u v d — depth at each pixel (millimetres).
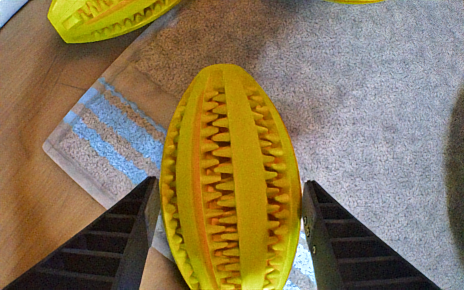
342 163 238
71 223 230
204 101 181
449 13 272
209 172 172
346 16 266
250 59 254
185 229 166
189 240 165
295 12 265
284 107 246
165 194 180
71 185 236
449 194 234
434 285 111
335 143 241
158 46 255
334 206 159
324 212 160
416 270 119
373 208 231
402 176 237
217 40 257
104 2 220
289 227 170
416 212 231
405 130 245
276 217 167
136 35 264
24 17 267
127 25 233
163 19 261
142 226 151
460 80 258
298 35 261
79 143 237
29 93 251
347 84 253
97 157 235
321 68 255
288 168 174
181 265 177
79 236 136
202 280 166
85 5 212
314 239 155
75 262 129
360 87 252
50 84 253
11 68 256
